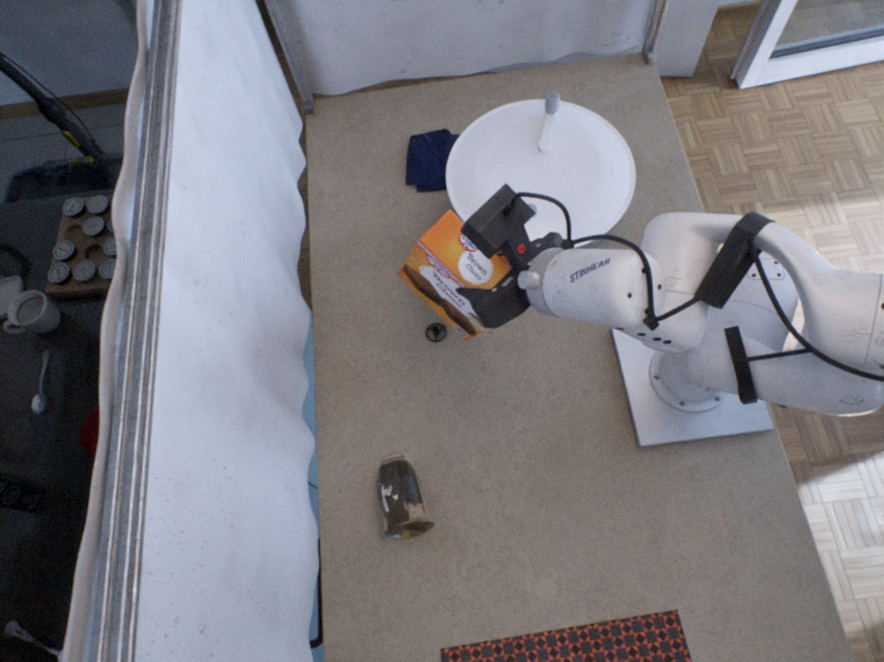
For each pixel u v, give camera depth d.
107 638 0.396
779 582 0.894
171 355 0.585
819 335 0.551
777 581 0.894
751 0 2.321
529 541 0.942
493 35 1.237
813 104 2.192
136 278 0.496
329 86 1.298
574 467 0.980
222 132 0.835
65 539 0.884
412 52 1.257
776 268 0.725
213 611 0.603
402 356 1.076
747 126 2.178
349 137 1.272
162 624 0.509
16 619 0.847
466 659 0.887
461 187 0.994
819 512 1.675
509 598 0.914
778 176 2.090
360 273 1.146
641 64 1.284
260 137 0.974
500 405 1.028
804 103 2.197
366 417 1.039
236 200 0.811
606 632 0.886
